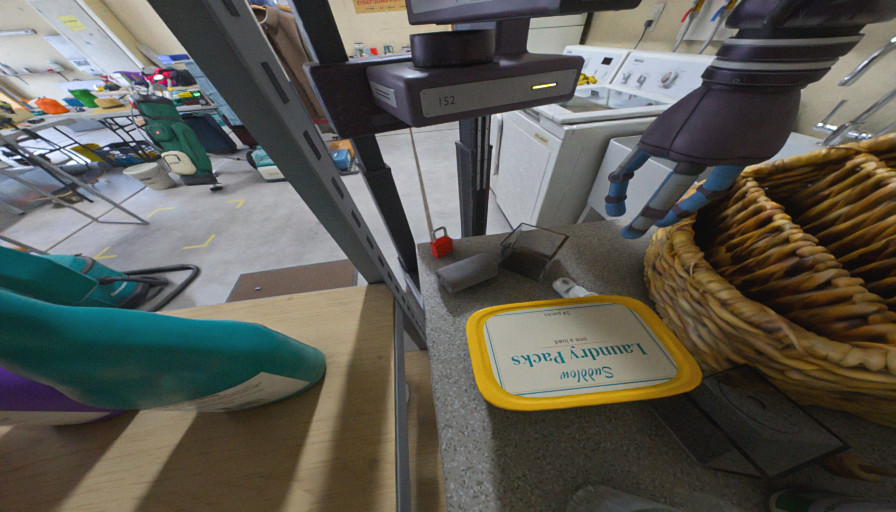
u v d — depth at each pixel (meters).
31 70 5.207
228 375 0.159
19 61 5.075
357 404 0.225
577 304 0.256
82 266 1.234
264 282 1.503
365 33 5.614
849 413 0.253
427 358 0.638
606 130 0.912
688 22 1.065
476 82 0.407
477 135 0.780
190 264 1.628
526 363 0.215
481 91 0.422
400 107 0.432
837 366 0.194
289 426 0.215
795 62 0.142
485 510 0.222
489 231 1.765
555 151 0.985
